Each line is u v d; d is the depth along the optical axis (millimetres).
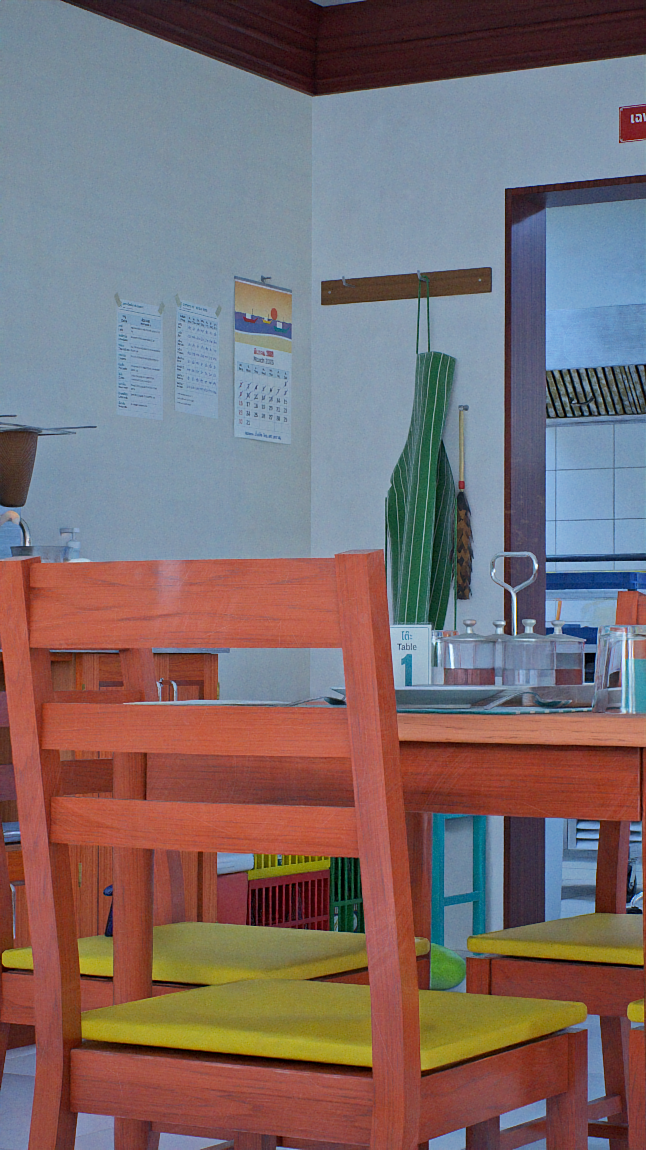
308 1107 2299
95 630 2337
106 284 6341
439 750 2576
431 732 2531
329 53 7186
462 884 6923
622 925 3300
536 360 7023
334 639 2218
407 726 2546
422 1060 2271
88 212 6278
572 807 2496
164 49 6581
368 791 2222
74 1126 2440
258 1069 2328
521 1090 2463
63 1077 2425
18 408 6020
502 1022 2439
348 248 7164
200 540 6703
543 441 7056
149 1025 2424
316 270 7216
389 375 7085
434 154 7031
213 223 6776
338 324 7174
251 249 6942
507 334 6893
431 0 6976
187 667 5609
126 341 6411
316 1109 2295
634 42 6714
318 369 7203
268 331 7003
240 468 6880
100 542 6306
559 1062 2541
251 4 6881
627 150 6734
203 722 2291
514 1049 2452
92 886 5286
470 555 6929
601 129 6774
